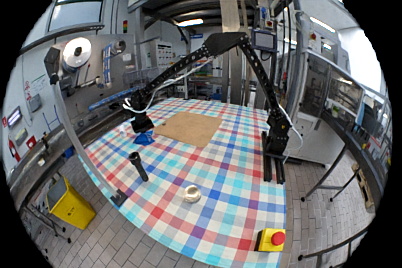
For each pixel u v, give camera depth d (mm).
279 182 353
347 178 660
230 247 202
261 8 588
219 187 385
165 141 626
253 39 848
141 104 500
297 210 733
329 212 483
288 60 793
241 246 199
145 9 1097
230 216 288
